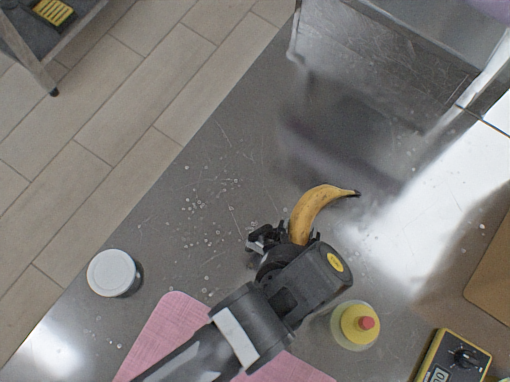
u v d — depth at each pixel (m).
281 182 0.760
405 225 0.740
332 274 0.473
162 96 1.795
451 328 0.693
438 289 0.710
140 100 1.788
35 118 1.758
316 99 0.808
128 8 1.917
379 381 0.669
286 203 0.749
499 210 0.750
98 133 1.743
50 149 1.720
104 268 0.679
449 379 0.648
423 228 0.739
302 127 0.791
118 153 1.719
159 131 1.749
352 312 0.539
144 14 1.909
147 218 0.738
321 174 0.765
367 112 0.802
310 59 0.833
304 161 0.772
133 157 1.715
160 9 1.918
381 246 0.729
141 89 1.803
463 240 0.734
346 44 0.834
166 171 0.763
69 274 1.581
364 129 0.792
